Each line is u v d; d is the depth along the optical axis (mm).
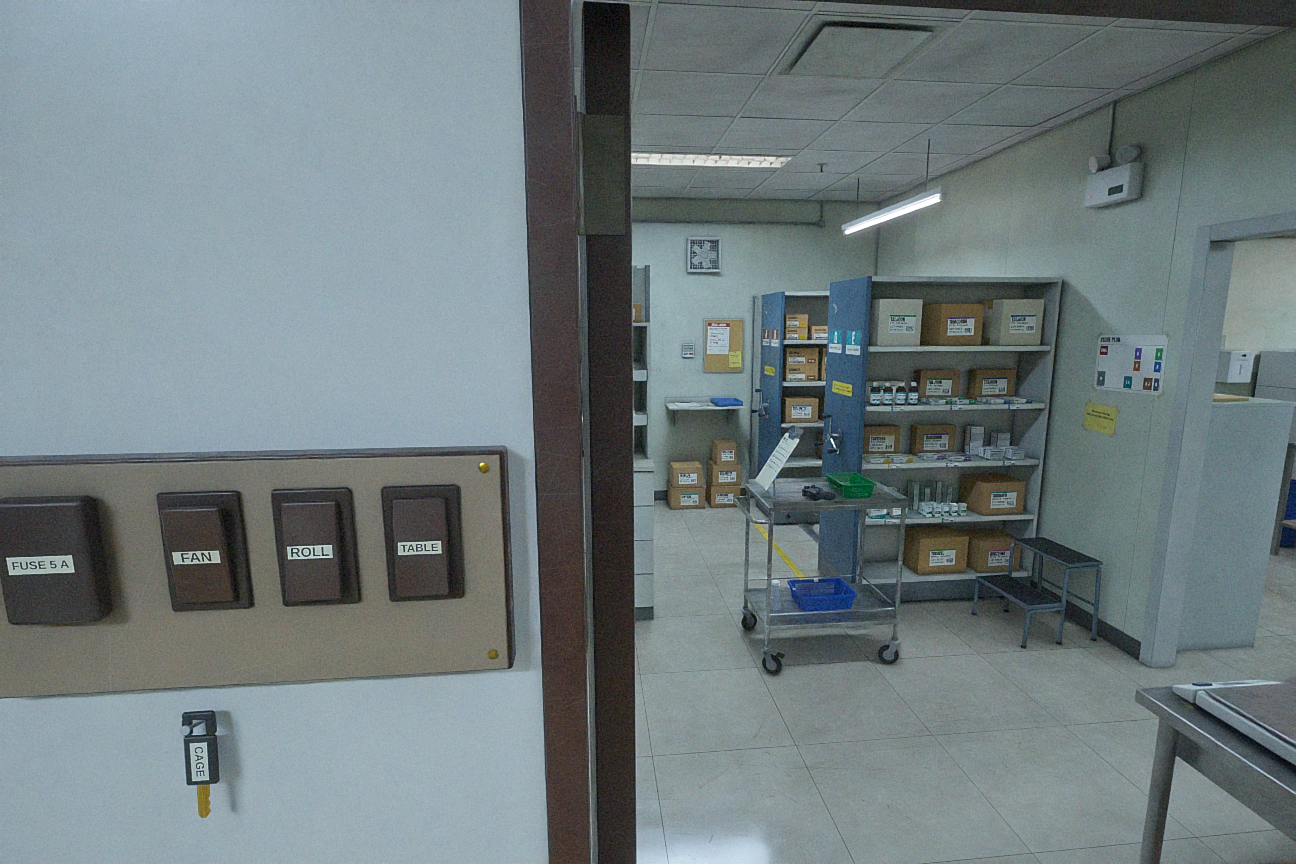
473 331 461
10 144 411
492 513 459
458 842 528
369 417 463
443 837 525
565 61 433
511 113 440
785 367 5247
